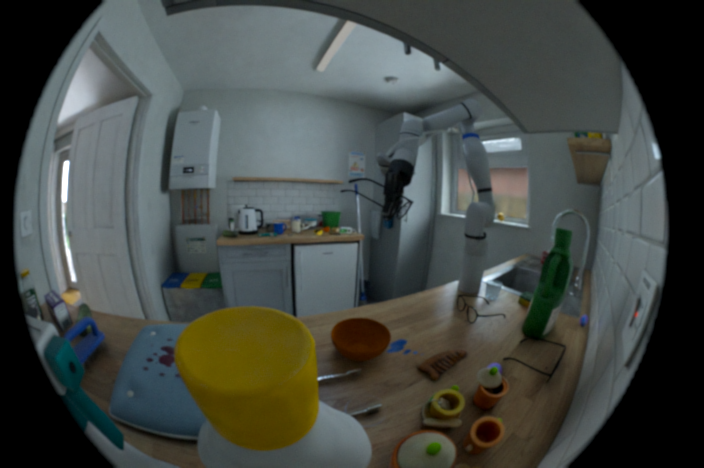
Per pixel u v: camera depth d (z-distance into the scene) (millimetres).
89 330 161
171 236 1628
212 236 1730
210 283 1488
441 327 455
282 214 2081
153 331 280
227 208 1852
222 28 748
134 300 961
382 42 1056
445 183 2057
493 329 404
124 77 475
